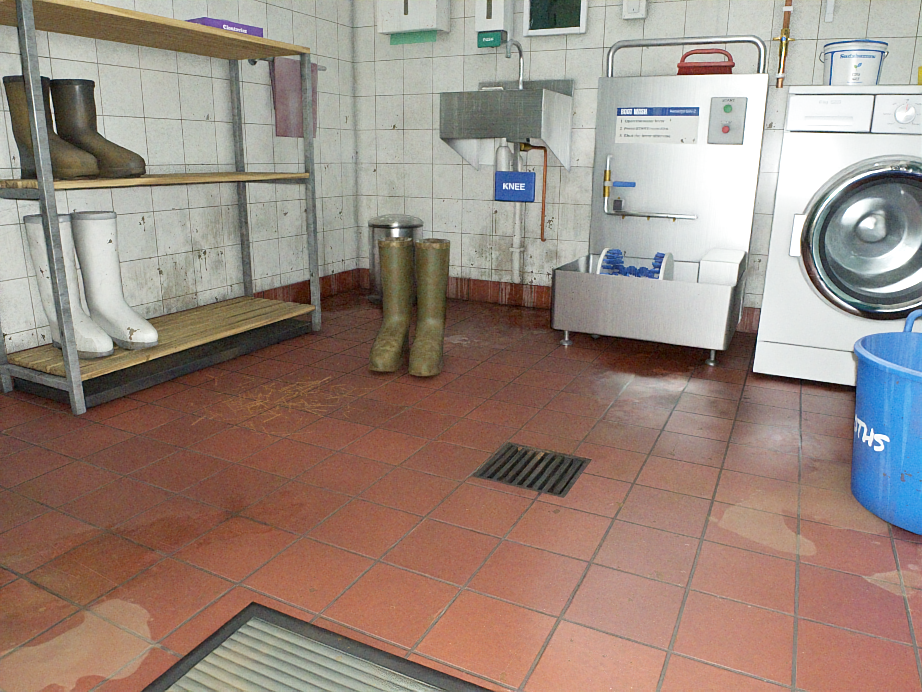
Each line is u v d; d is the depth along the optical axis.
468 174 2.942
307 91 2.268
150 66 2.117
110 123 2.021
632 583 1.030
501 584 1.026
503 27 2.612
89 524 1.168
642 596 0.999
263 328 2.509
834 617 0.948
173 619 0.931
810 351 1.943
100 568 1.042
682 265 2.504
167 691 0.794
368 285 3.315
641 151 2.474
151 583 1.009
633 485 1.345
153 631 0.905
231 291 2.579
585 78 2.617
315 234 2.414
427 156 3.010
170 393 1.828
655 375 2.038
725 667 0.854
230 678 0.819
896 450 1.159
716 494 1.310
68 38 1.860
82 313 1.842
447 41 2.835
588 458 1.469
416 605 0.974
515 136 2.433
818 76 2.259
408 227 2.867
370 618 0.944
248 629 0.908
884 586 1.017
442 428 1.620
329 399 1.802
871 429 1.210
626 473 1.397
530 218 2.862
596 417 1.700
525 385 1.934
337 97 2.992
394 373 2.026
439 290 2.089
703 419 1.693
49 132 1.698
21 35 1.421
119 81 2.026
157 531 1.152
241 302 2.509
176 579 1.021
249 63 2.495
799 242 1.858
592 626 0.933
